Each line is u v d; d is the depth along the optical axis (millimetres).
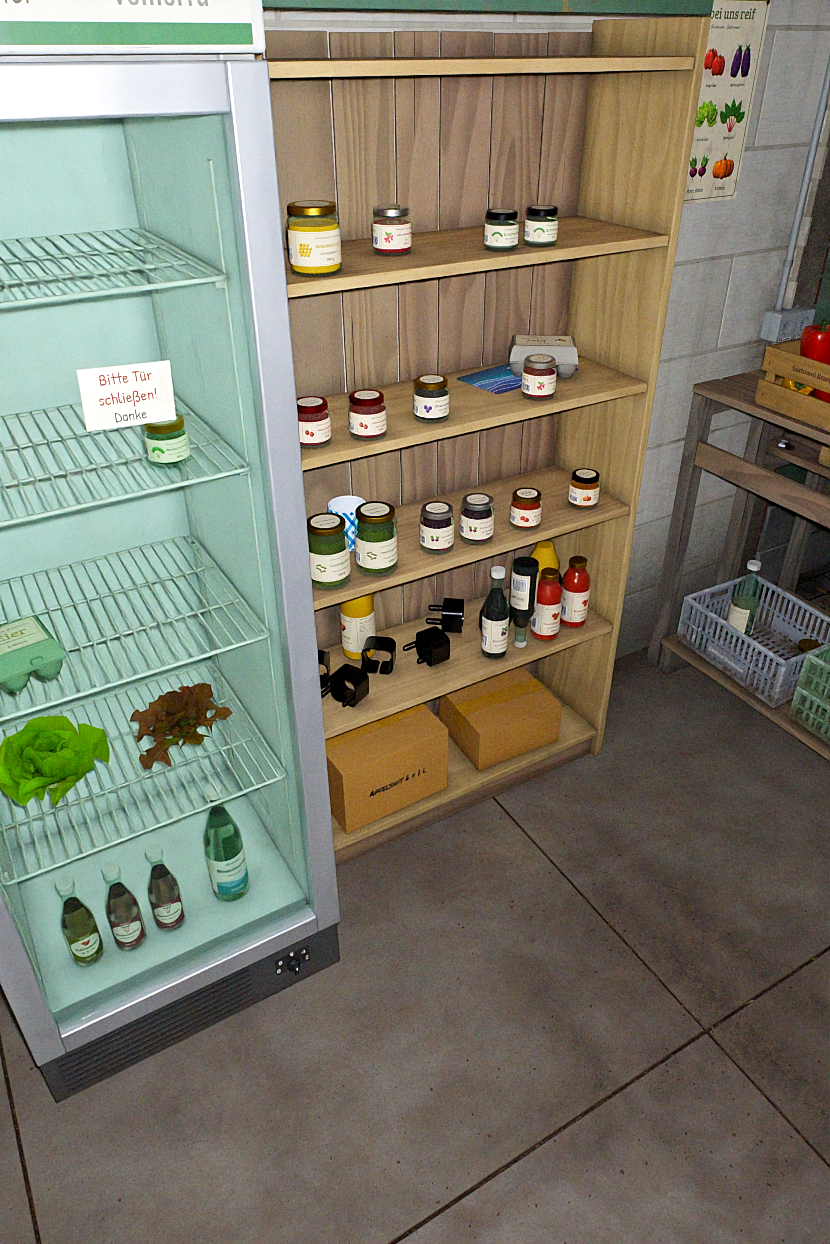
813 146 2216
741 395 2296
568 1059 1756
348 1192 1554
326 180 1618
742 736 2574
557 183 1874
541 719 2323
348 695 2001
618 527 2120
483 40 1644
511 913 2051
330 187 1628
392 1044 1783
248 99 966
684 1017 1832
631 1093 1700
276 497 1226
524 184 1834
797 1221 1515
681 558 2645
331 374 1813
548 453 2237
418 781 2180
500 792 2374
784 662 2396
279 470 1208
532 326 2020
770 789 2391
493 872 2153
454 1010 1846
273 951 1712
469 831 2265
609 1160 1598
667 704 2699
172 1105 1682
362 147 1623
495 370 1961
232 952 1662
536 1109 1674
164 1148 1616
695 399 2384
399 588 2195
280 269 1075
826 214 2358
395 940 1990
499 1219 1518
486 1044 1783
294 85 1512
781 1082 1717
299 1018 1831
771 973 1918
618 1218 1519
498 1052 1769
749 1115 1664
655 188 1728
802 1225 1510
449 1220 1517
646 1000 1864
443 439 2043
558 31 1754
